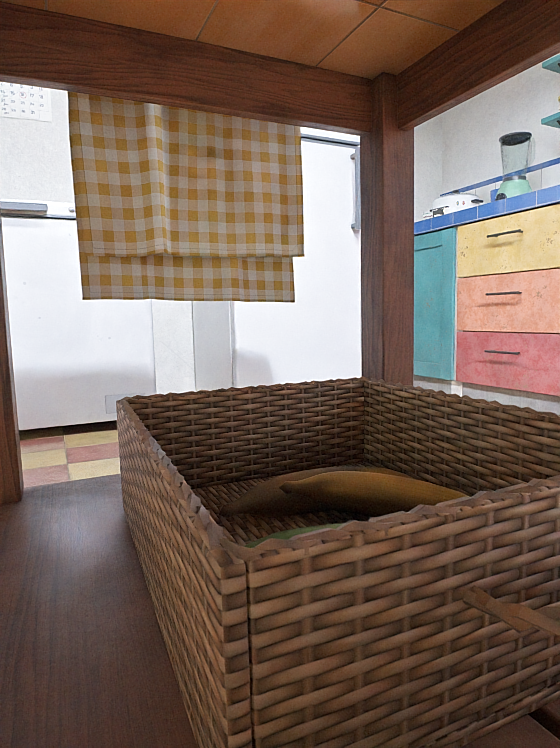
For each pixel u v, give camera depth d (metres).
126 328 1.863
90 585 0.428
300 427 0.682
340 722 0.221
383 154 0.822
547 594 0.271
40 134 2.211
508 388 2.126
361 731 0.227
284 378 2.113
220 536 0.215
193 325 2.562
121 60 0.662
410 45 0.728
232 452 0.645
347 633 0.218
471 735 0.258
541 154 2.560
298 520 0.528
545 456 0.447
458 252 2.329
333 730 0.220
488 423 0.507
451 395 0.560
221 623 0.194
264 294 0.930
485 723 0.262
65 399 1.793
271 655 0.203
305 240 2.094
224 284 0.874
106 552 0.489
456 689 0.250
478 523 0.244
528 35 0.594
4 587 0.426
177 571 0.276
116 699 0.297
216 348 2.236
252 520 0.530
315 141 2.069
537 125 2.567
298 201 0.898
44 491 0.668
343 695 0.220
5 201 1.619
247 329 2.019
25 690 0.305
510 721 0.270
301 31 0.687
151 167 0.771
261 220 0.871
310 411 0.686
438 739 0.250
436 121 3.161
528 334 2.017
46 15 0.618
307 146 2.056
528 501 0.257
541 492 0.262
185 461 0.621
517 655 0.266
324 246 2.136
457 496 0.491
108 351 1.842
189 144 0.816
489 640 0.256
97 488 0.676
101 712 0.287
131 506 0.499
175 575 0.283
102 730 0.274
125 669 0.323
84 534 0.531
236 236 0.864
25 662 0.331
